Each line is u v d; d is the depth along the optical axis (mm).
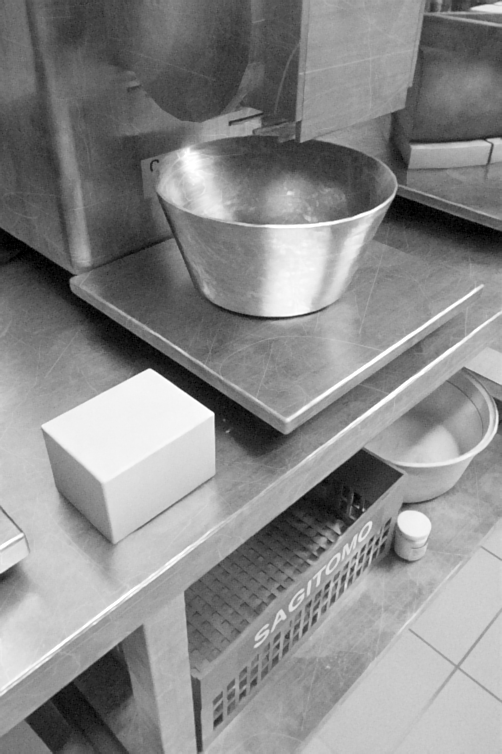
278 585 1195
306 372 500
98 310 639
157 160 621
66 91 525
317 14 396
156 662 521
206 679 848
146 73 494
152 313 562
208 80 450
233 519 442
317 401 475
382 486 1182
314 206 647
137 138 594
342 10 410
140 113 584
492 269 720
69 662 376
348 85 448
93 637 383
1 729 358
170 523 432
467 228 803
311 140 630
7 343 592
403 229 798
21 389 540
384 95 482
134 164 605
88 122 551
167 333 539
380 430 561
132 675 571
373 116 484
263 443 494
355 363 510
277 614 939
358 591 1193
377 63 460
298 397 476
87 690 1040
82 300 653
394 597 1184
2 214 678
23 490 453
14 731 847
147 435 412
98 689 1042
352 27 424
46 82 517
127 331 611
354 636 1122
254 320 557
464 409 1473
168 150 626
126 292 589
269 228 473
